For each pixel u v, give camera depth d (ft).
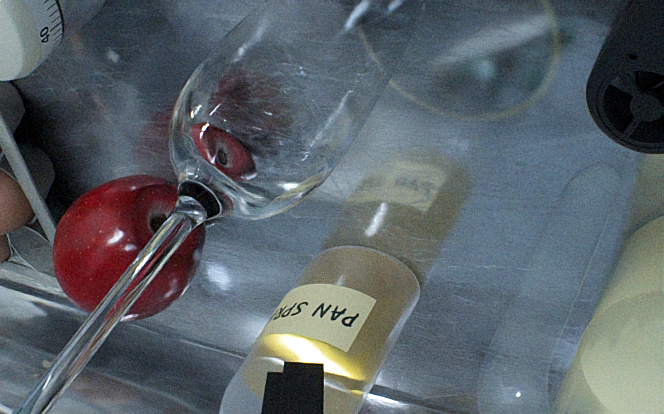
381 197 1.306
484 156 1.154
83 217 1.414
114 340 1.970
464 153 1.167
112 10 1.295
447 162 1.193
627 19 0.855
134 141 1.502
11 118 1.530
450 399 1.602
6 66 1.167
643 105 0.910
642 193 1.070
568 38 0.970
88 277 1.402
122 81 1.403
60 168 1.684
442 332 1.469
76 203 1.466
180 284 1.438
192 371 1.848
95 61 1.400
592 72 0.922
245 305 1.708
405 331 1.517
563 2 0.941
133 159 1.542
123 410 1.810
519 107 1.071
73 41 1.390
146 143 1.490
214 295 1.738
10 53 1.143
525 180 1.149
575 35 0.963
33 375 1.946
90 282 1.405
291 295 1.382
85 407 1.839
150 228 1.409
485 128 1.120
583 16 0.941
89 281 1.405
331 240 1.435
